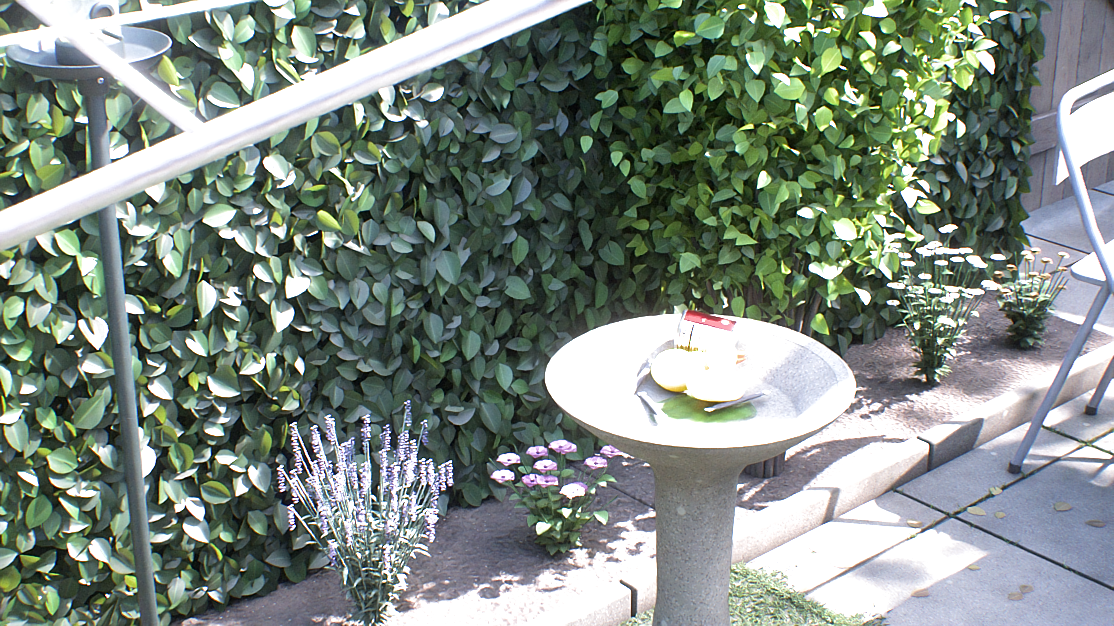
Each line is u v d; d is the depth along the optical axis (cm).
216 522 312.1
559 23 333.5
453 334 334.8
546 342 352.1
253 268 302.6
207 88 285.3
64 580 295.8
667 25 334.6
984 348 421.8
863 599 325.5
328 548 302.9
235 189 296.0
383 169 313.9
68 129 271.0
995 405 384.9
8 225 108.6
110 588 303.7
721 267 339.3
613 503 354.0
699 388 264.2
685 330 275.3
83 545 294.6
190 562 315.2
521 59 330.2
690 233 349.6
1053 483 365.5
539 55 329.9
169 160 106.3
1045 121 479.3
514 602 321.0
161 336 293.2
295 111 104.7
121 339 248.6
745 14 293.7
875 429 383.4
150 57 228.9
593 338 277.6
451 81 317.8
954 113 423.1
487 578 328.5
